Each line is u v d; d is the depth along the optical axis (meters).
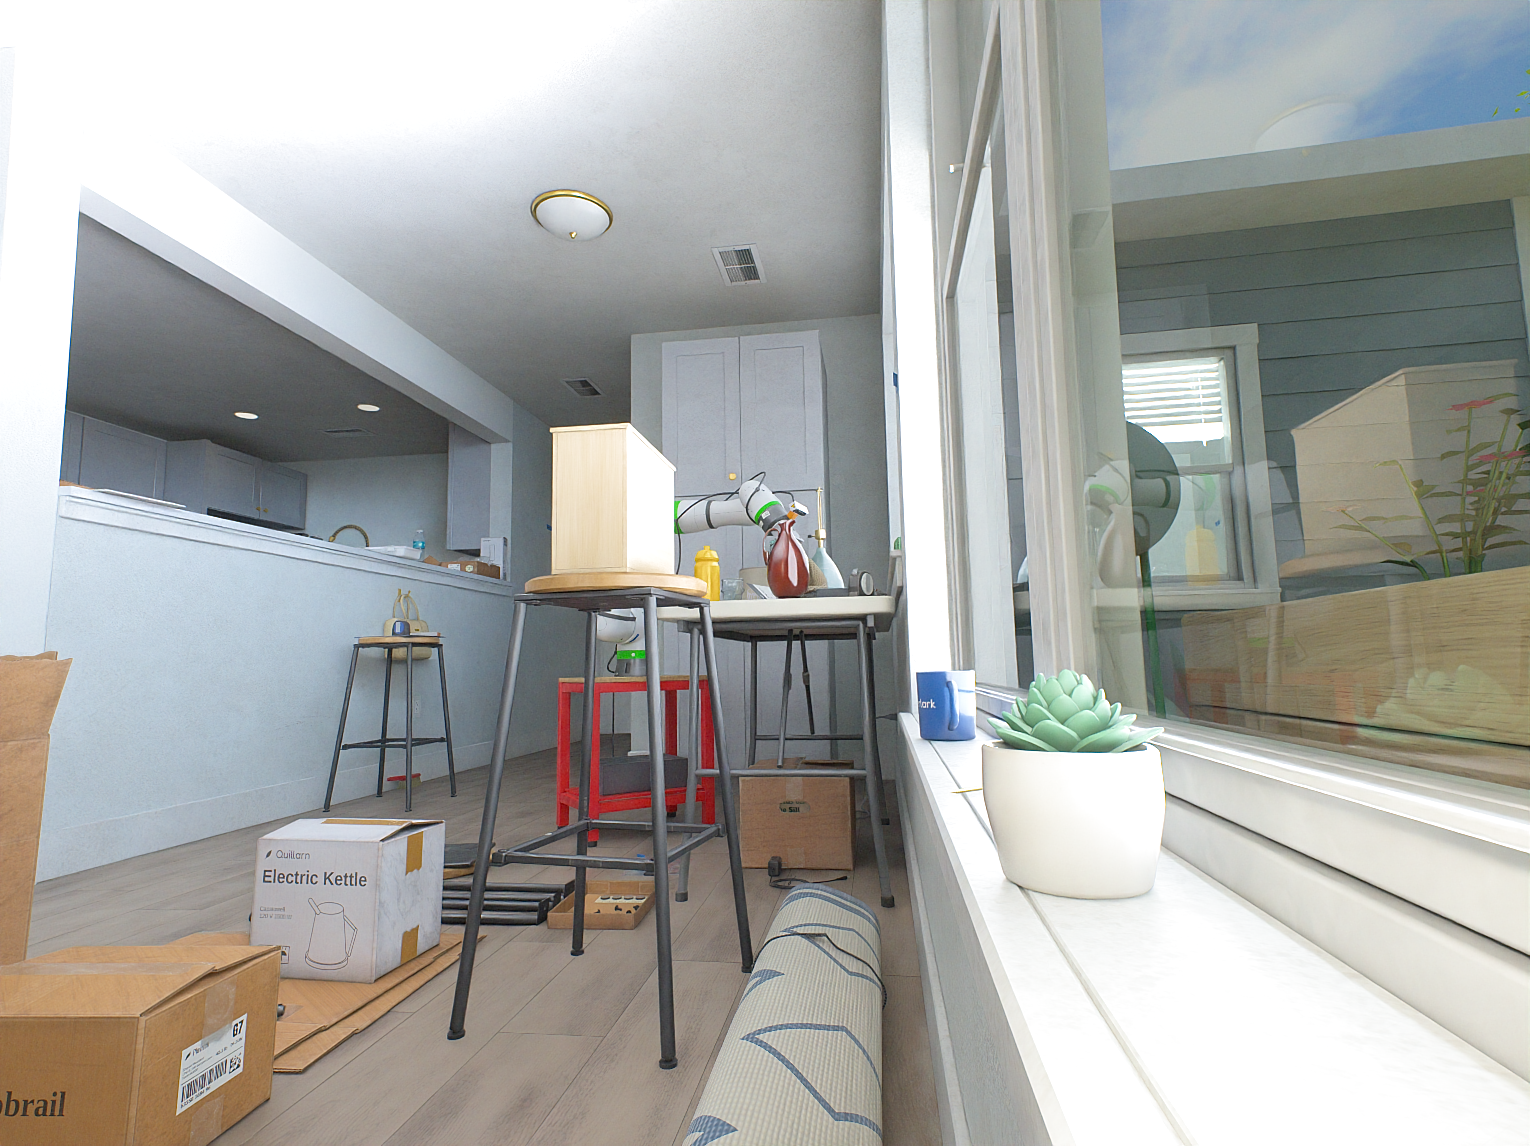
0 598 2.305
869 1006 1.195
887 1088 1.101
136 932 1.873
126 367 4.878
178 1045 0.971
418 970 1.534
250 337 4.459
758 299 4.073
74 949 1.155
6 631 2.317
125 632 2.662
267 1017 1.111
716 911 1.893
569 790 2.837
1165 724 0.496
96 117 2.655
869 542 4.134
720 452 3.691
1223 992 0.264
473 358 4.781
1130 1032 0.236
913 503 1.776
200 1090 1.002
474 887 1.315
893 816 3.022
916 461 1.786
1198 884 0.388
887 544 4.118
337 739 3.462
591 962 1.585
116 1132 0.912
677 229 3.416
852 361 4.259
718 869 2.281
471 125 2.762
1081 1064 0.218
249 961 1.095
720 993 1.423
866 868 2.263
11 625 2.330
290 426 6.044
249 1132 1.043
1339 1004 0.255
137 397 5.395
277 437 6.318
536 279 3.831
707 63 2.497
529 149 2.888
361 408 5.639
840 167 3.018
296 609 3.416
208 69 2.517
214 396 5.386
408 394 4.520
